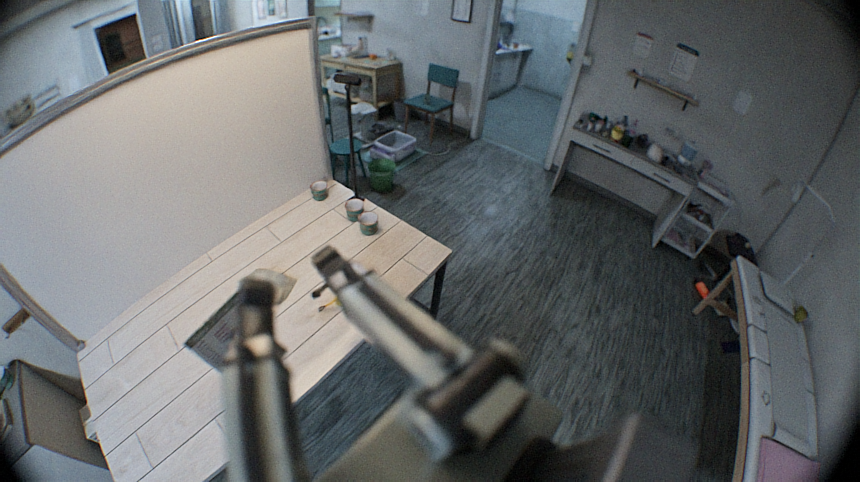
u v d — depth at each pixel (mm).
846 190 811
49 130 429
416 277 1143
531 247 2325
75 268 626
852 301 586
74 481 432
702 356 1542
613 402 1390
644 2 1722
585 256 2279
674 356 1574
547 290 2015
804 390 638
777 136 1427
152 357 751
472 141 3610
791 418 568
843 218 819
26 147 373
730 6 1235
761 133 1537
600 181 2901
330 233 1286
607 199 2921
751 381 810
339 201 1451
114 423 534
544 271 2145
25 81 1835
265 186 1275
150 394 655
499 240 2364
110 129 614
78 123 510
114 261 769
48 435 402
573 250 2324
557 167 3157
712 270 2039
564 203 2798
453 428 306
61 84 2506
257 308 431
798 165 1351
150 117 721
